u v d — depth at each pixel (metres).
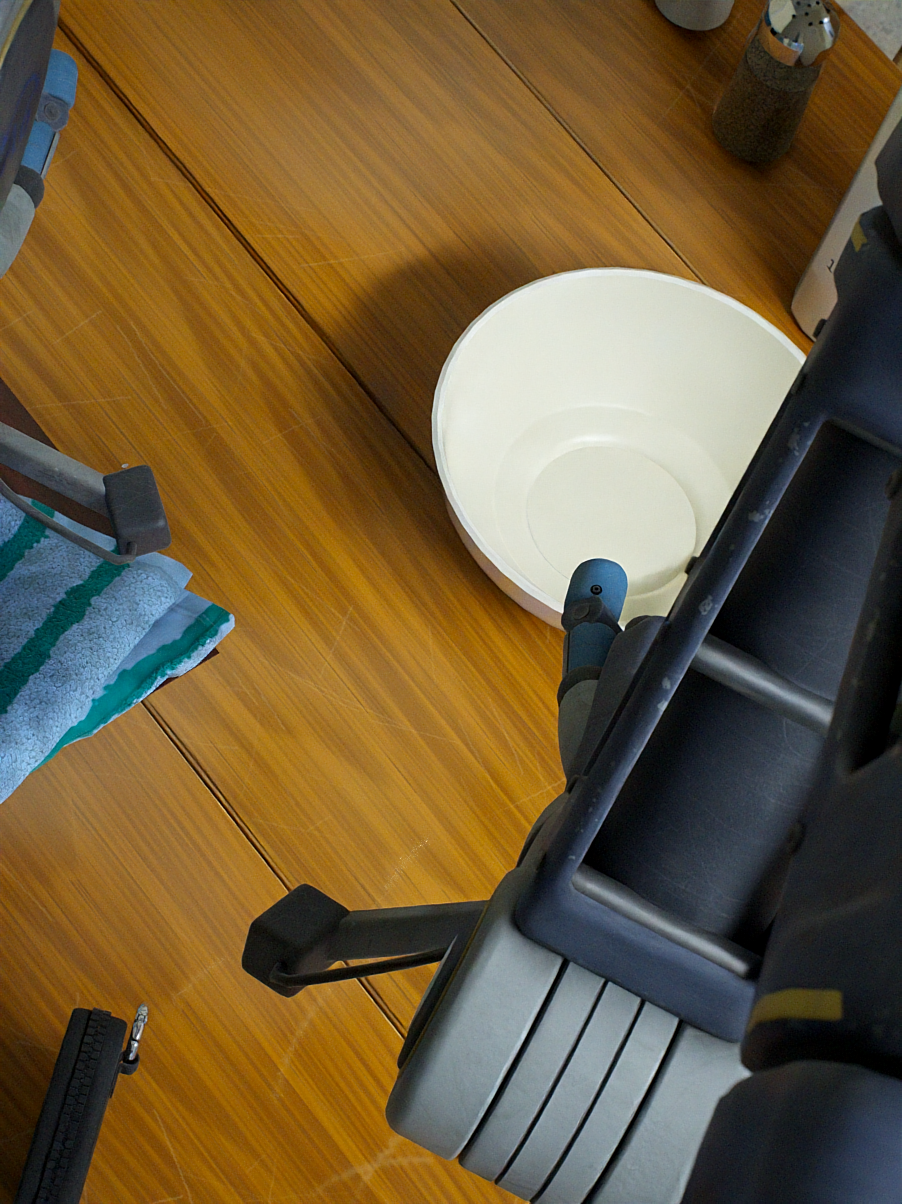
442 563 1.192
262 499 1.190
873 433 0.617
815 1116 0.412
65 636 1.111
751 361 1.216
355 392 1.223
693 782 0.665
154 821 1.113
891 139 0.637
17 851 1.097
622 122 1.320
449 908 0.797
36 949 1.080
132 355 1.210
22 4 0.625
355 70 1.305
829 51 1.264
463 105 1.307
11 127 0.641
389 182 1.279
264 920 0.785
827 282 1.249
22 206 1.034
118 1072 0.981
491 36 1.329
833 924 0.439
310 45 1.306
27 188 1.040
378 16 1.322
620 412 1.231
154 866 1.105
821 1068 0.415
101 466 1.182
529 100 1.316
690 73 1.342
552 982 0.690
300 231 1.257
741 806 0.662
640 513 1.216
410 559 1.190
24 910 1.086
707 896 0.672
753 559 0.656
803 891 0.475
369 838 1.127
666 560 1.208
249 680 1.149
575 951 0.686
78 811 1.109
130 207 1.245
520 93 1.317
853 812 0.467
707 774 0.662
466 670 1.171
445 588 1.187
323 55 1.305
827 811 0.479
